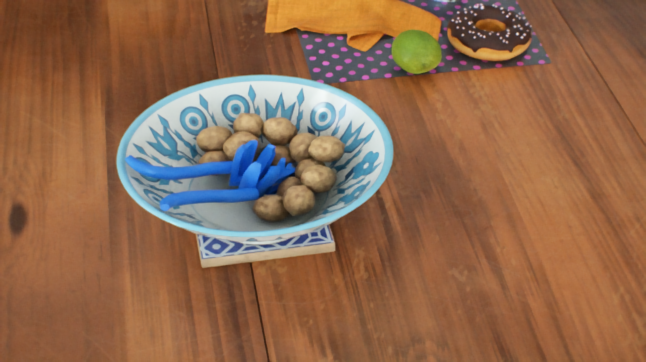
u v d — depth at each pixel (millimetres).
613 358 966
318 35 1366
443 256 1068
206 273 1055
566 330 992
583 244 1078
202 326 1003
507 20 1327
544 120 1231
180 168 1025
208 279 1048
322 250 1070
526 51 1335
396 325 1001
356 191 1025
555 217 1109
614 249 1072
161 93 1279
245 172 1029
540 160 1178
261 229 1042
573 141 1202
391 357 972
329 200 1053
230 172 1062
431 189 1144
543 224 1101
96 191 1148
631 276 1043
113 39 1368
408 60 1265
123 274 1054
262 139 1121
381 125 1050
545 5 1418
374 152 1044
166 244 1086
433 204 1126
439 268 1056
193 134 1103
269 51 1342
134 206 1129
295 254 1067
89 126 1233
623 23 1384
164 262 1067
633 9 1410
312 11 1394
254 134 1082
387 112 1245
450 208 1121
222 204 1077
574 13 1403
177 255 1074
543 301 1021
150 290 1038
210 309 1019
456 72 1304
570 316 1005
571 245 1077
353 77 1297
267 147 1057
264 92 1117
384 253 1073
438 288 1036
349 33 1356
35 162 1186
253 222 1056
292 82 1111
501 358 969
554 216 1110
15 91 1287
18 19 1410
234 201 1023
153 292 1036
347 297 1028
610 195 1133
